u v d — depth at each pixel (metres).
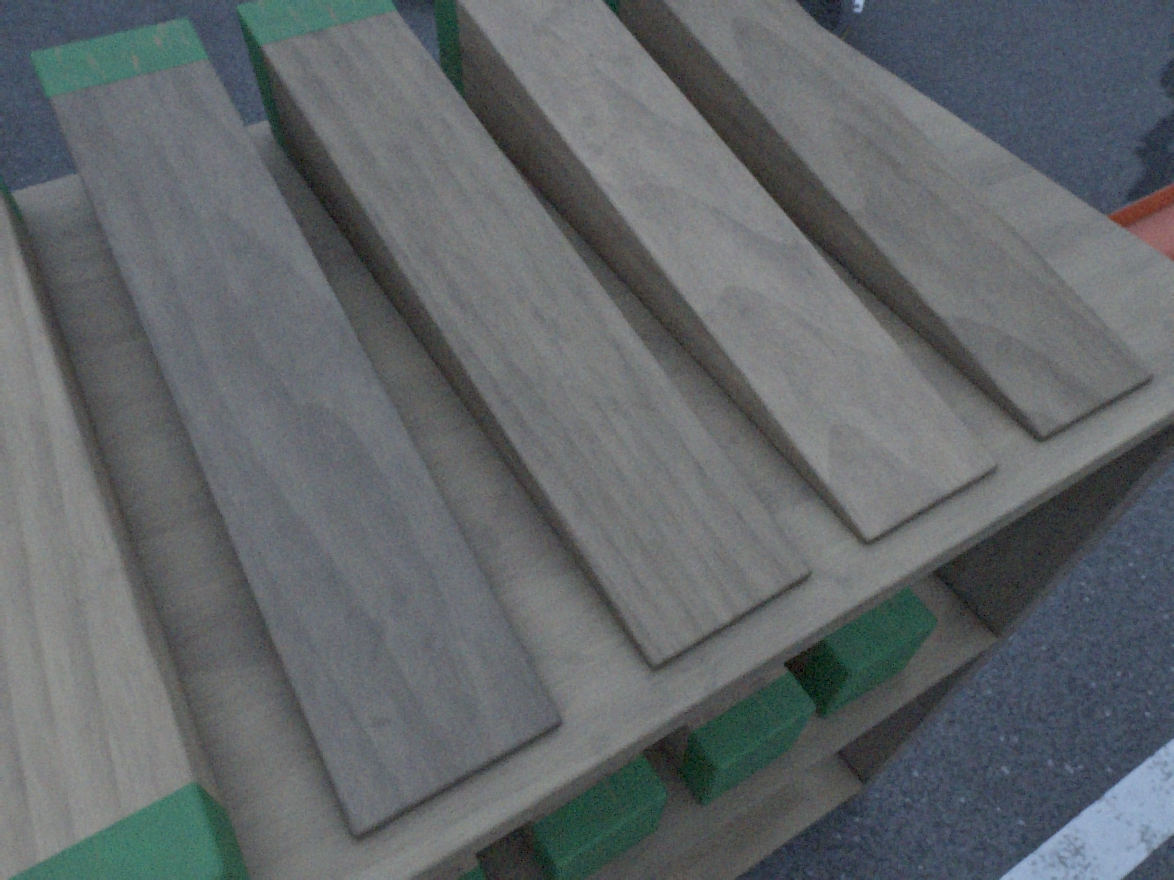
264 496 0.382
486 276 0.454
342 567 0.371
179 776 0.302
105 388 0.459
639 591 0.381
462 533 0.409
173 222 0.447
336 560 0.372
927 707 0.897
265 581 0.364
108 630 0.335
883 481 0.423
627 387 0.431
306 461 0.392
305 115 0.494
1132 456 0.569
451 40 0.593
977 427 0.456
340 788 0.330
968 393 0.471
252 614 0.382
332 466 0.392
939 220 0.513
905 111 0.638
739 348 0.451
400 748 0.339
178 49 0.506
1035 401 0.457
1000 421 0.459
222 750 0.345
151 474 0.426
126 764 0.304
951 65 2.349
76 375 0.464
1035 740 1.229
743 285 0.471
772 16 0.588
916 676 0.732
